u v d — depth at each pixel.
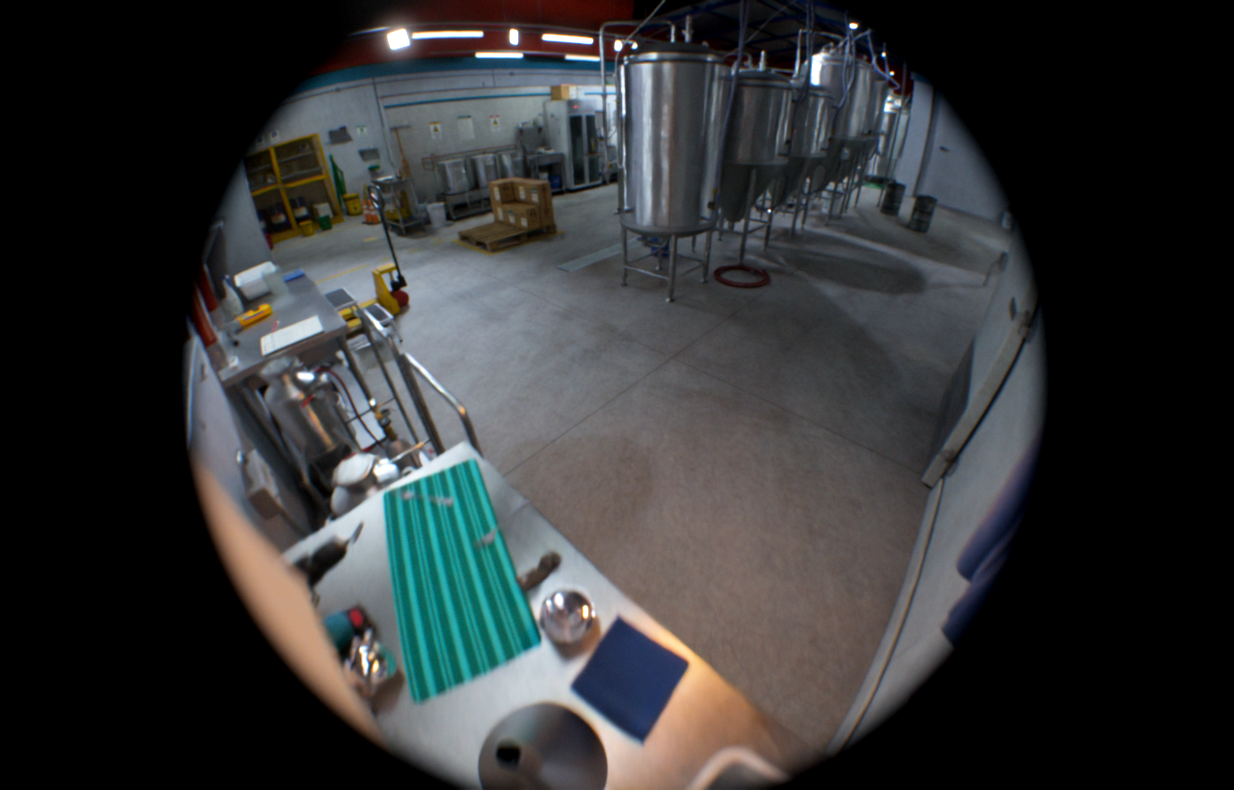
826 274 4.349
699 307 3.696
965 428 1.653
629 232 5.811
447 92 6.304
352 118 7.433
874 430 2.289
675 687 0.566
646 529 1.816
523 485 2.042
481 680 0.584
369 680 0.516
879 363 2.872
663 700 0.551
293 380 1.276
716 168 3.011
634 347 3.138
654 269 4.534
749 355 3.000
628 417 2.455
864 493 1.920
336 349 1.845
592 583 0.724
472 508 0.863
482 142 7.202
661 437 2.304
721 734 0.514
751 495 1.952
